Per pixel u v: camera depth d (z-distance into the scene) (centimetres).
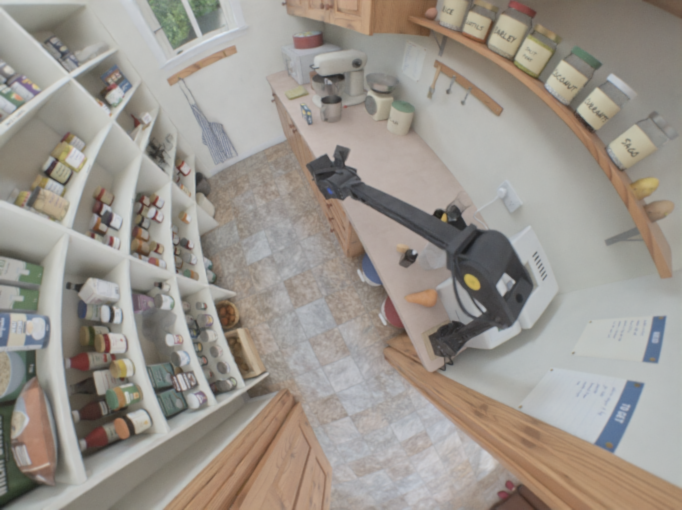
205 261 157.2
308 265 170.4
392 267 77.1
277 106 160.1
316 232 179.3
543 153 39.0
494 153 60.3
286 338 151.9
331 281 166.0
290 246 175.7
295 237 178.2
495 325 24.6
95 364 30.1
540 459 9.9
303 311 158.8
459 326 52.1
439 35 45.0
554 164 36.7
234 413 101.6
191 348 75.5
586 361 17.7
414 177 90.0
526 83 24.9
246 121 168.8
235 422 83.3
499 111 46.2
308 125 102.6
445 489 89.9
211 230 182.6
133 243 79.8
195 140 153.2
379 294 162.0
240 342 146.0
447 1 25.6
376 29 44.4
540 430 13.9
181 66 81.9
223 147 173.9
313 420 128.5
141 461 26.4
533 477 9.7
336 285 164.9
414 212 35.3
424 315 71.0
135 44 46.3
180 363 65.6
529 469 10.9
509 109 42.7
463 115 64.4
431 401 55.4
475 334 37.5
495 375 40.6
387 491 96.2
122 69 52.5
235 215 186.9
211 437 62.6
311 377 141.6
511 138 48.9
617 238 21.8
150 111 94.9
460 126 69.7
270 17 80.5
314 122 103.6
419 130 97.4
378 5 34.6
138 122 87.9
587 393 12.6
